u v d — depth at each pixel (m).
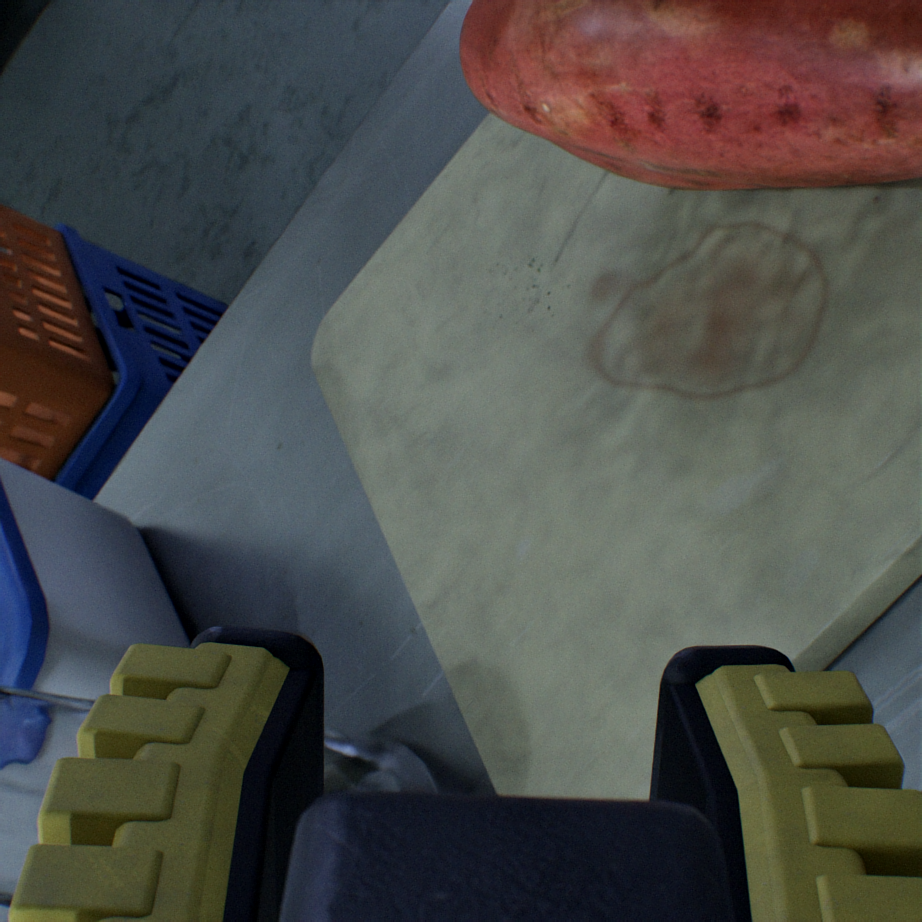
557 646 0.544
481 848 0.095
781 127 0.458
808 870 0.154
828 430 0.493
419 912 0.089
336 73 2.491
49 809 0.158
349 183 0.720
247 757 0.171
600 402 0.561
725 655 0.189
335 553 0.659
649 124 0.480
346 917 0.089
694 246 0.550
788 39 0.446
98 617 0.667
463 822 0.097
